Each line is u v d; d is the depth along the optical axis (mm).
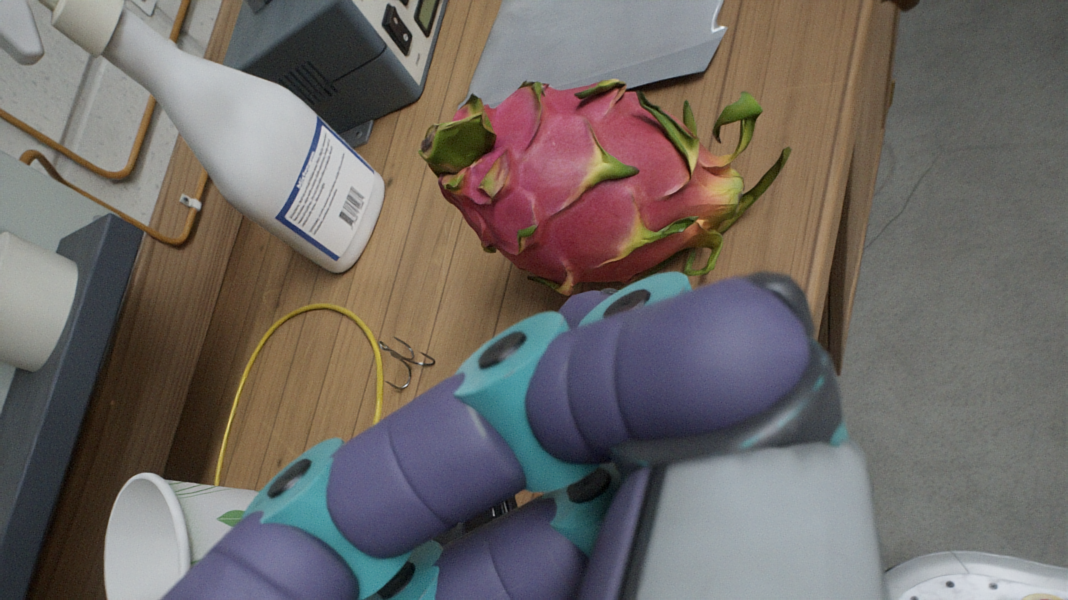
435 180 337
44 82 387
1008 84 889
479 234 203
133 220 426
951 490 815
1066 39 857
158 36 256
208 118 276
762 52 222
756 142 214
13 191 306
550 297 260
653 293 61
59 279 268
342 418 339
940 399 848
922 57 977
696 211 194
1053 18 873
